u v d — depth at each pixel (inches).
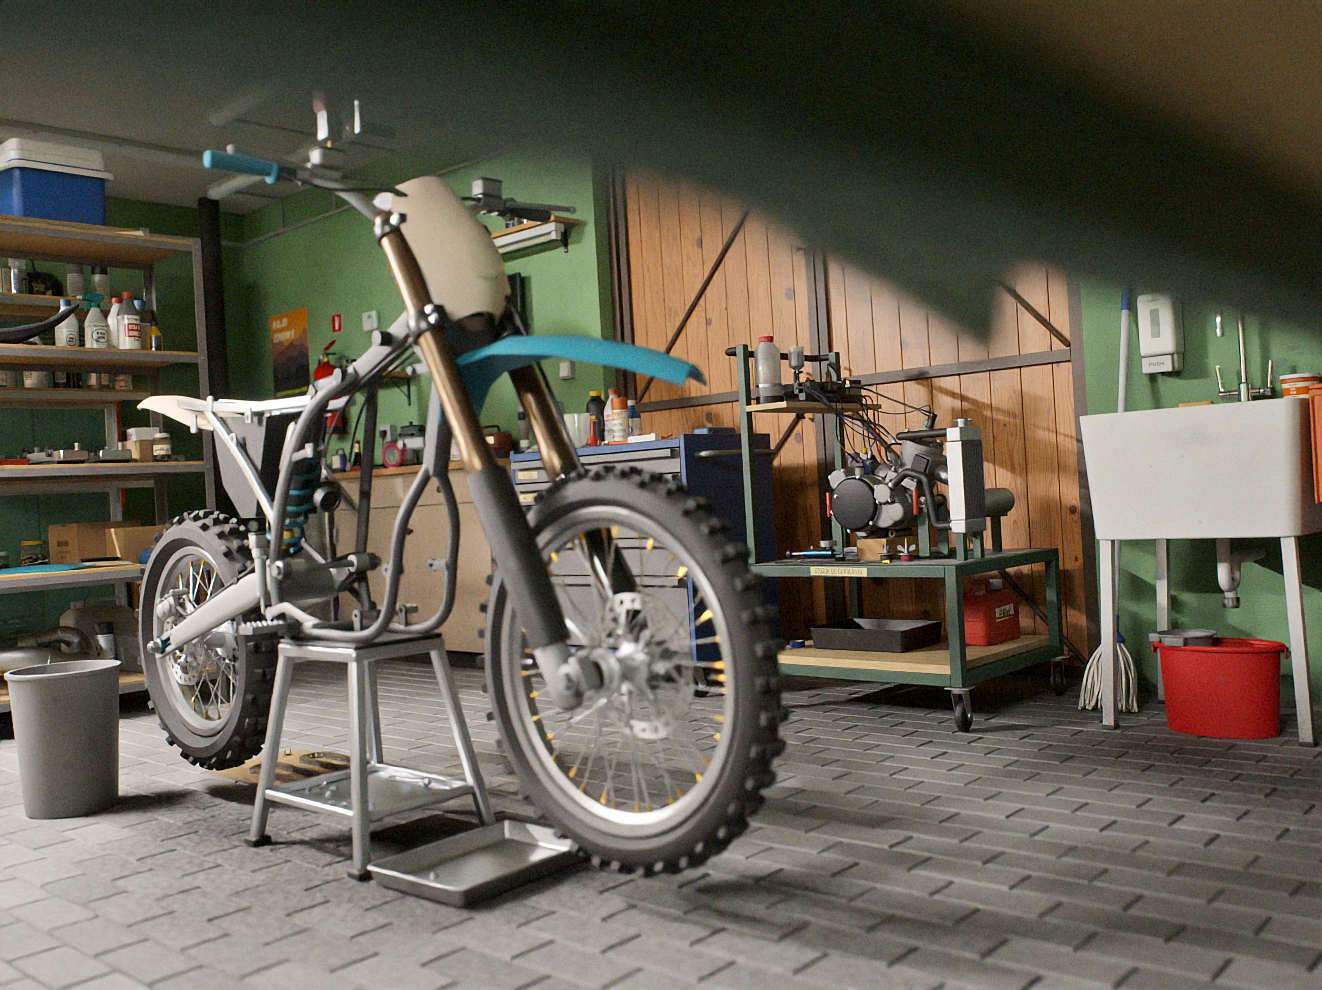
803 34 7.16
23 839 108.60
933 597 173.49
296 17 4.70
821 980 68.27
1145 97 11.38
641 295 210.42
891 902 80.18
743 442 152.86
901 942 73.14
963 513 135.92
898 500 144.87
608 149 6.67
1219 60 10.42
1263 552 137.18
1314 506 118.77
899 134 7.92
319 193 270.37
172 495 278.14
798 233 9.20
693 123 6.43
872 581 180.45
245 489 108.66
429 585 209.65
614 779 119.75
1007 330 14.85
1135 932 72.26
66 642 177.16
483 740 143.20
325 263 269.78
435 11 5.16
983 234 9.63
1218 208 12.60
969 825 96.77
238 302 292.20
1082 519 156.98
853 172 7.57
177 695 124.95
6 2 4.32
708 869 89.56
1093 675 139.38
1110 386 149.76
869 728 137.10
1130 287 12.94
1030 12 9.11
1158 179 11.35
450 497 95.61
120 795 124.44
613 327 213.10
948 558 149.06
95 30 4.62
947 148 8.38
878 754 123.82
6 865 100.45
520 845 98.05
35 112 212.13
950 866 86.90
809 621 188.66
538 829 98.07
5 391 177.57
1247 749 116.21
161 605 119.46
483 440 84.21
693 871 89.27
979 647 143.99
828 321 183.44
